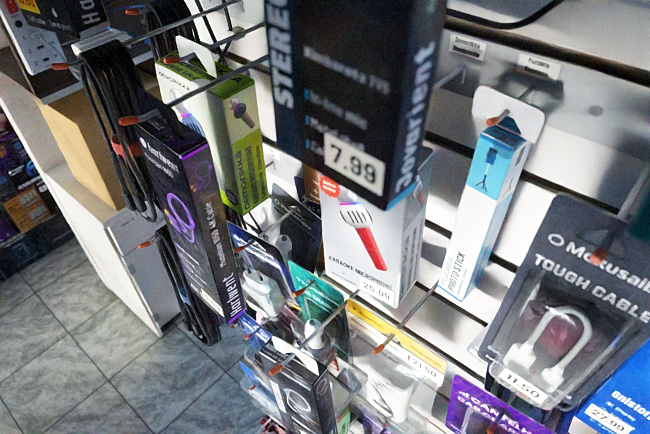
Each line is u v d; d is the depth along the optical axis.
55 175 1.685
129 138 0.436
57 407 1.778
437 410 0.684
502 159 0.302
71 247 2.393
